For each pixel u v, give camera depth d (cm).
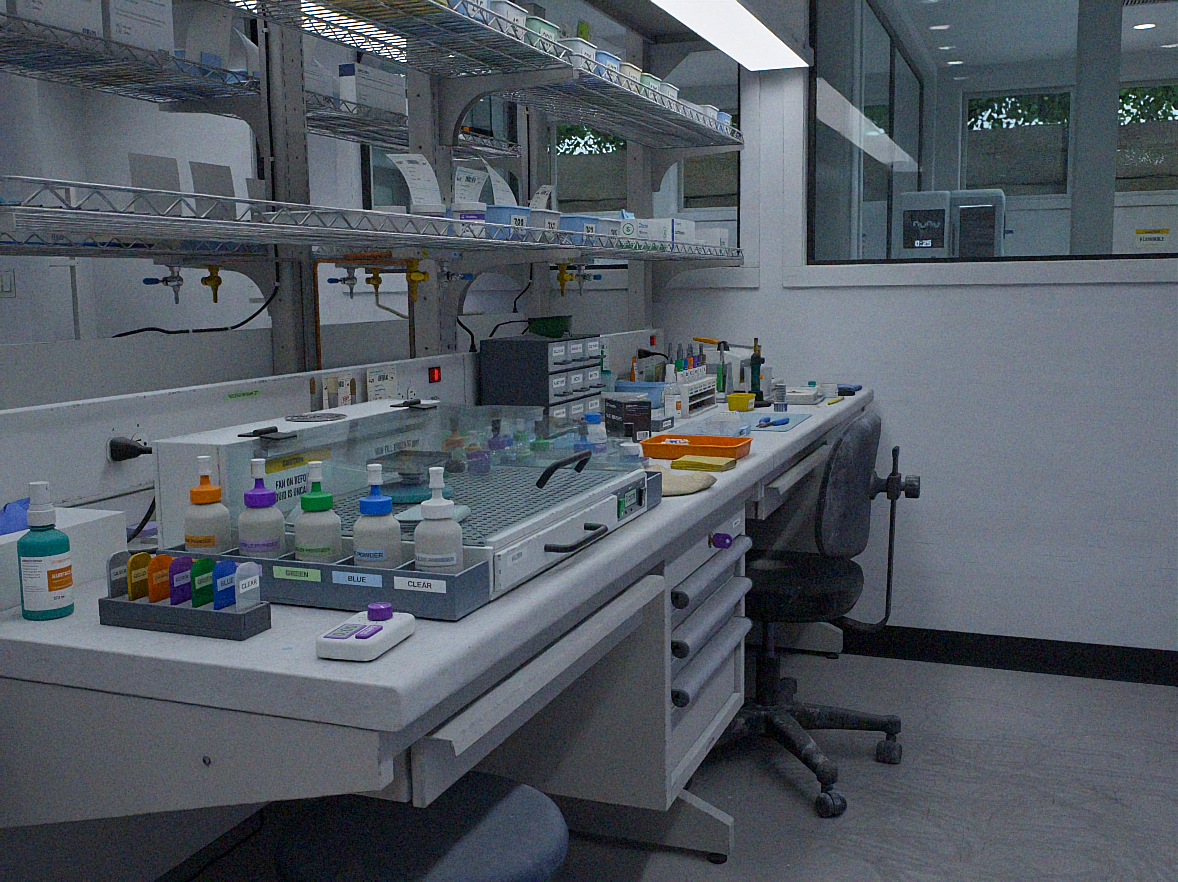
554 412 245.2
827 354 359.7
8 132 465.7
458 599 112.3
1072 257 335.5
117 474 154.2
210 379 238.2
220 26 249.2
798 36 325.1
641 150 359.5
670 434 227.7
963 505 350.7
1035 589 346.2
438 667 100.7
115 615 112.6
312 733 98.6
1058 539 342.1
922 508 355.1
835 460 253.2
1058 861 235.6
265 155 251.2
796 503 309.4
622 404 237.2
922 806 261.1
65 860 149.0
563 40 233.1
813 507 307.9
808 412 290.1
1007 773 277.9
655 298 371.8
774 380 350.3
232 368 244.6
